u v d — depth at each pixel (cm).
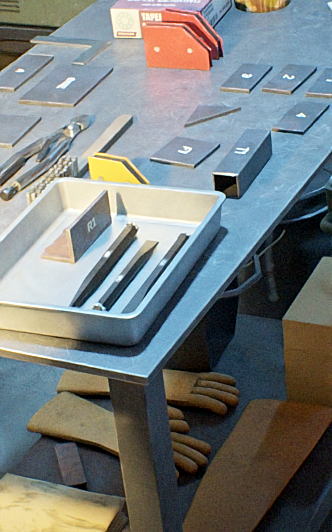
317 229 302.5
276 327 282.5
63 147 207.4
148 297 161.1
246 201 189.4
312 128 207.0
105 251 180.8
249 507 230.9
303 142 203.2
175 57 231.2
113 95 225.3
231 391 261.4
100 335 161.7
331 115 210.2
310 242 303.1
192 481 243.4
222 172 189.2
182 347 264.0
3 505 234.7
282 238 300.7
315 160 197.8
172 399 260.6
